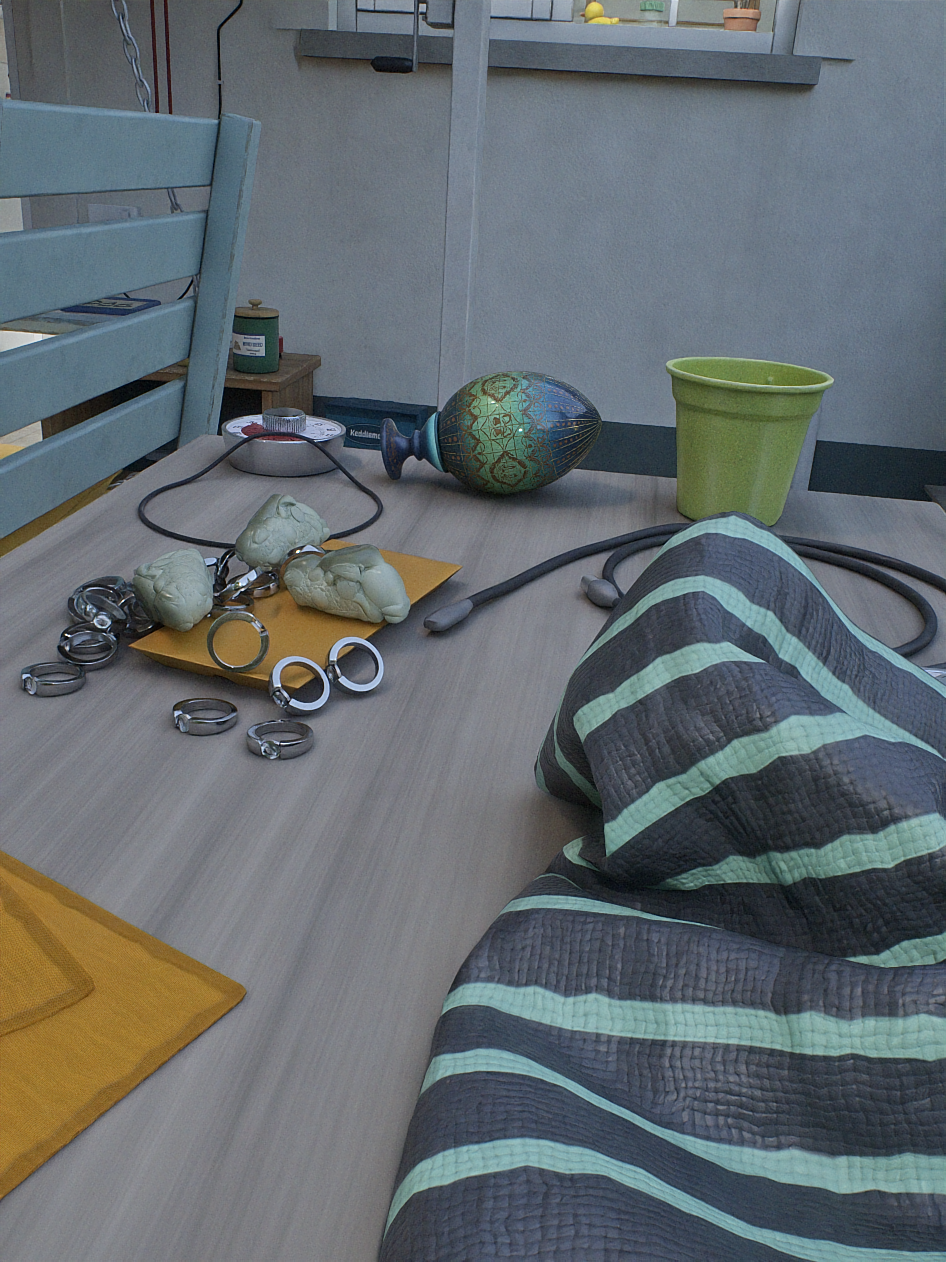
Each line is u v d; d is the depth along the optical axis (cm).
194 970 28.2
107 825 34.0
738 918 28.4
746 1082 23.8
